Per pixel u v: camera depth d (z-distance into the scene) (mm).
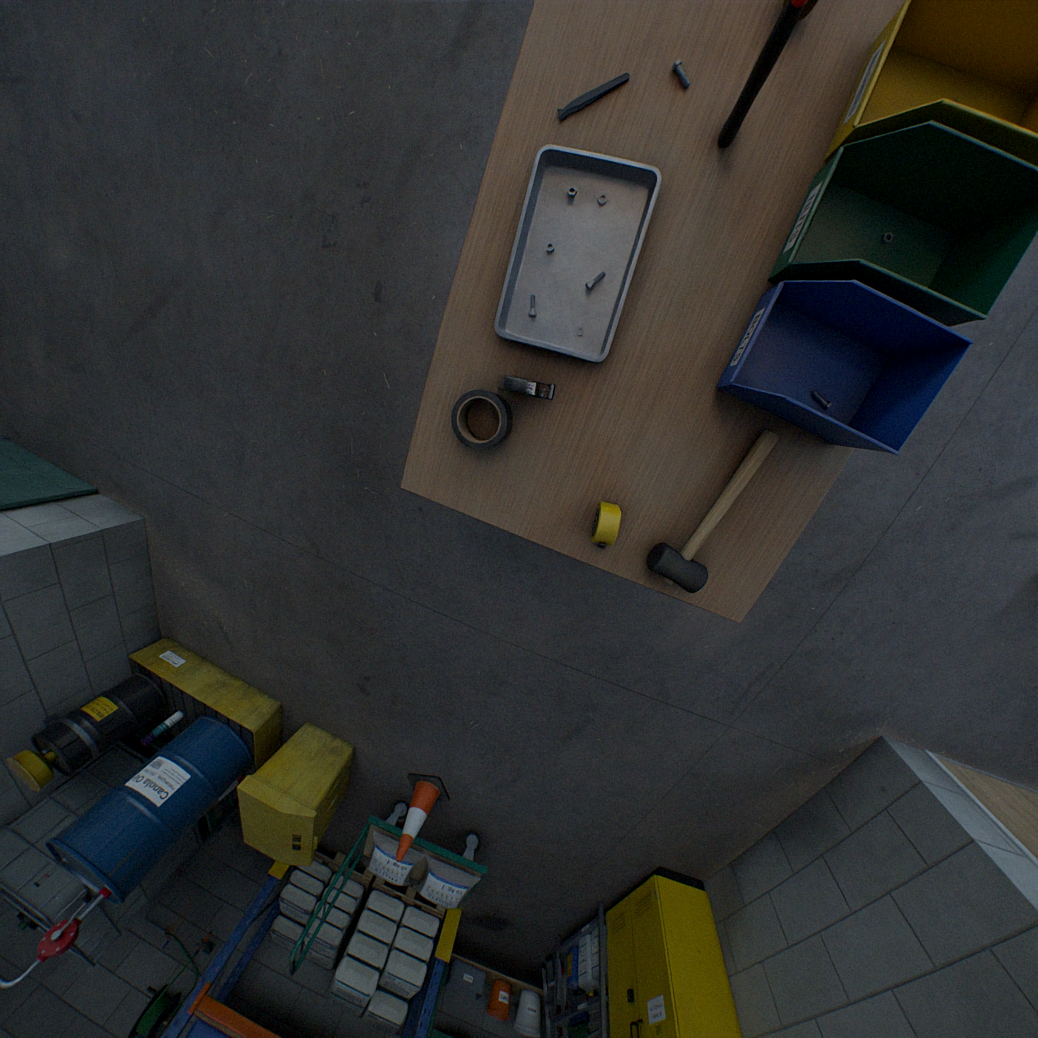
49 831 1761
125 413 1855
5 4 1237
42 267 1660
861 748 1603
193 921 2834
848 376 477
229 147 1286
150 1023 2123
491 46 1031
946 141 300
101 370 1795
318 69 1139
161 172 1370
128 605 2163
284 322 1490
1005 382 1038
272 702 2362
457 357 587
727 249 463
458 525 1636
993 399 1062
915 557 1280
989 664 1344
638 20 393
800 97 388
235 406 1680
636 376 543
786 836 1789
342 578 1881
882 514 1260
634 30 398
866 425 459
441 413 623
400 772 2370
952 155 309
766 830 1905
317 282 1406
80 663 1951
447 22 1027
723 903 1953
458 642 1857
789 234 435
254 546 1951
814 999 1296
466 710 2016
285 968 2796
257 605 2109
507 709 1949
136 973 2422
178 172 1357
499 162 481
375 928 2618
